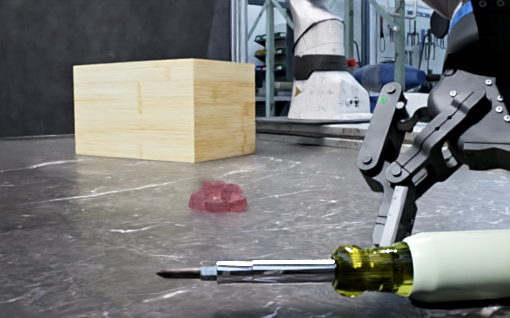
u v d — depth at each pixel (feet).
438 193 1.809
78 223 1.396
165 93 2.759
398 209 0.906
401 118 1.034
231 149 2.972
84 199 1.731
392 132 1.020
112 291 0.900
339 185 1.998
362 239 1.234
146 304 0.844
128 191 1.885
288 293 0.895
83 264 1.047
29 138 4.442
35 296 0.866
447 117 0.939
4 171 2.396
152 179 2.163
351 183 2.042
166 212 1.539
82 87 3.063
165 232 1.309
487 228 1.310
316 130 3.638
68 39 4.791
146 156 2.857
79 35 4.868
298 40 4.074
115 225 1.378
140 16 5.166
